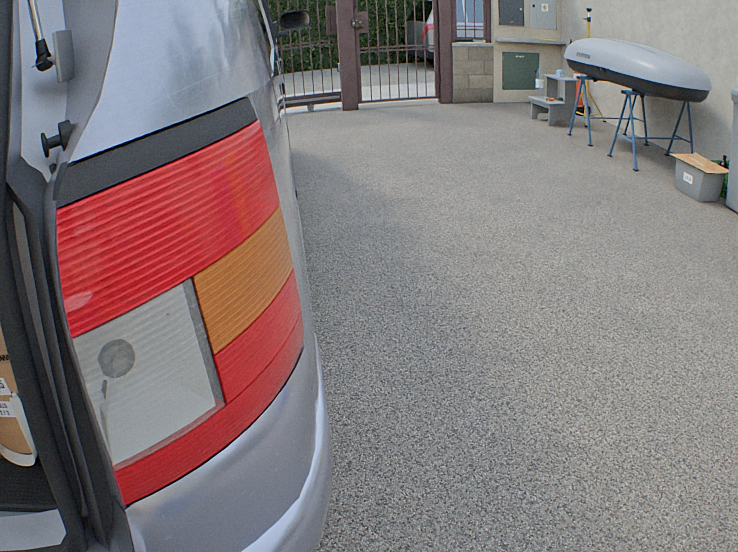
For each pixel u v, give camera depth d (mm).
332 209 3092
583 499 1260
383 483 1369
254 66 542
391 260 2496
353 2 5136
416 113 5450
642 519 1167
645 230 2720
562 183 3394
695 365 1691
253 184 515
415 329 2001
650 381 1646
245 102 510
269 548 599
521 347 1870
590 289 2195
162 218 407
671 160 3987
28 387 383
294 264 656
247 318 526
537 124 4963
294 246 663
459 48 5573
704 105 3623
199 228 444
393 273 2386
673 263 2374
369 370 1800
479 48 5613
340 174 3670
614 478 1307
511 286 2245
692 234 2670
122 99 364
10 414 603
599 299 2121
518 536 1183
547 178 3484
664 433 1428
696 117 3768
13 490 591
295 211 715
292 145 4489
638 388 1623
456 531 1215
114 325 437
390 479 1380
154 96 388
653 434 1432
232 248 492
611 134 4698
